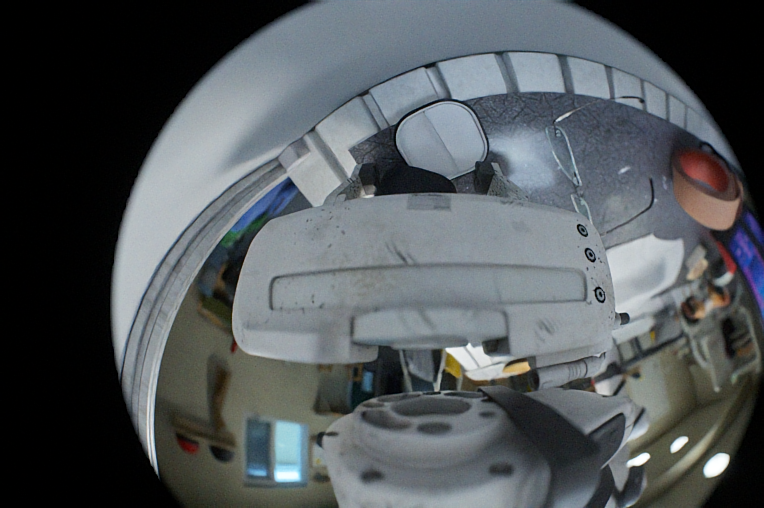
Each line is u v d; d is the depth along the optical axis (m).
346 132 0.093
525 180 0.133
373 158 0.115
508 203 0.076
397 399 0.090
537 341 0.061
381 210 0.071
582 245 0.074
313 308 0.062
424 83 0.068
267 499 0.614
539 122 0.086
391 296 0.065
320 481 1.325
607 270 0.072
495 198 0.077
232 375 0.986
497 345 0.093
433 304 0.065
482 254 0.068
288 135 0.061
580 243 0.074
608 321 0.065
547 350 0.062
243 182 0.058
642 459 1.015
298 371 1.849
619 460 0.223
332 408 2.176
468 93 0.075
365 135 0.099
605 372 0.460
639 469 0.123
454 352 0.493
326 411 1.877
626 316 0.082
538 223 0.074
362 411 0.059
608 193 0.126
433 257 0.067
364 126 0.092
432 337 0.055
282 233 0.066
